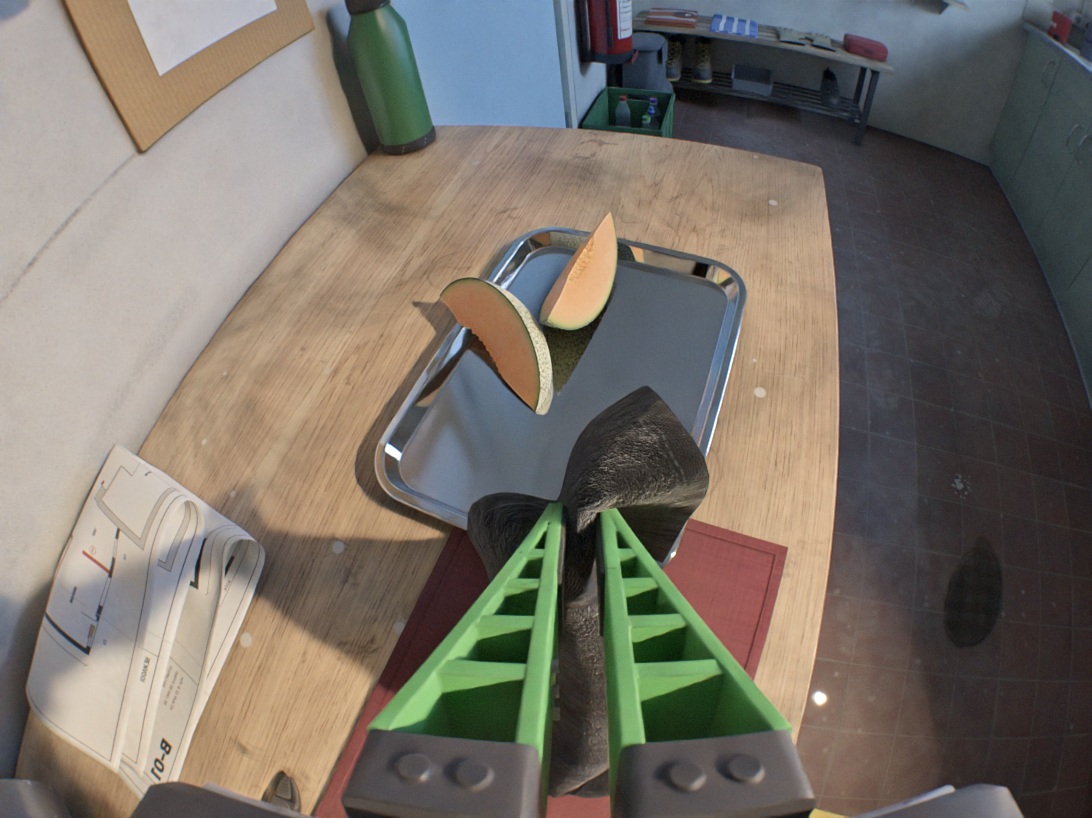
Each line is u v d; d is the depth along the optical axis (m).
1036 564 0.907
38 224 0.291
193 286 0.509
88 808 0.237
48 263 0.315
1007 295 1.410
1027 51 1.267
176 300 0.489
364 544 0.385
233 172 0.515
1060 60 1.035
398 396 0.462
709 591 0.336
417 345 0.493
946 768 0.706
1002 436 1.123
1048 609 0.833
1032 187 1.448
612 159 0.648
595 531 0.143
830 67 1.952
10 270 0.274
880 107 2.001
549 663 0.077
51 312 0.331
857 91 1.951
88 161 0.323
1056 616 0.815
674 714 0.070
